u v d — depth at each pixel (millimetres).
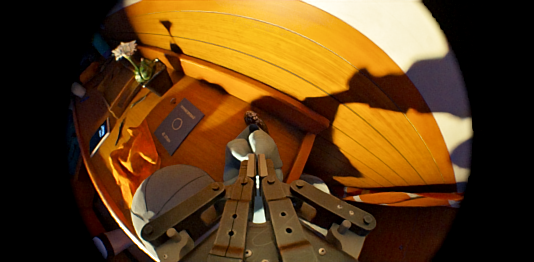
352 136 236
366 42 81
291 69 171
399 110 117
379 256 351
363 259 429
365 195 441
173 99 259
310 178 680
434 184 154
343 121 213
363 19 63
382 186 378
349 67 120
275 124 282
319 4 72
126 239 427
